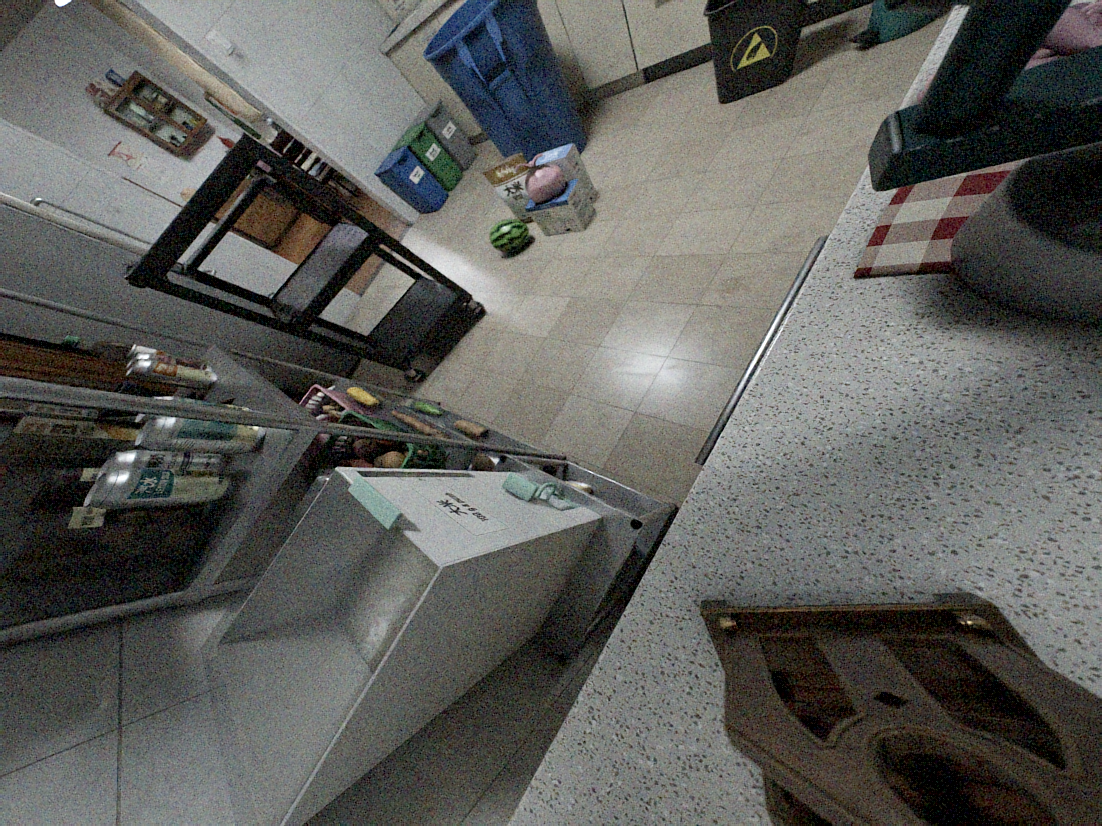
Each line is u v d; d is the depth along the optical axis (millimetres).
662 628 186
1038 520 138
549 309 1514
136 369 650
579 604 569
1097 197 132
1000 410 155
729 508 193
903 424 170
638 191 1536
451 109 2439
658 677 178
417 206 2632
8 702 290
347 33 2007
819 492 176
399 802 313
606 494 964
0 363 1183
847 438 179
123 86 3705
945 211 196
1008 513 142
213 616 434
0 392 261
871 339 192
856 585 156
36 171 1451
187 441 417
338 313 2599
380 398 1024
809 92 1276
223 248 1979
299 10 1829
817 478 179
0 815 233
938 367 172
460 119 2502
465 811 323
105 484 375
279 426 424
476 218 2234
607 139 1834
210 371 801
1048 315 156
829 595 159
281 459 442
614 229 1513
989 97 120
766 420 202
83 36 3552
